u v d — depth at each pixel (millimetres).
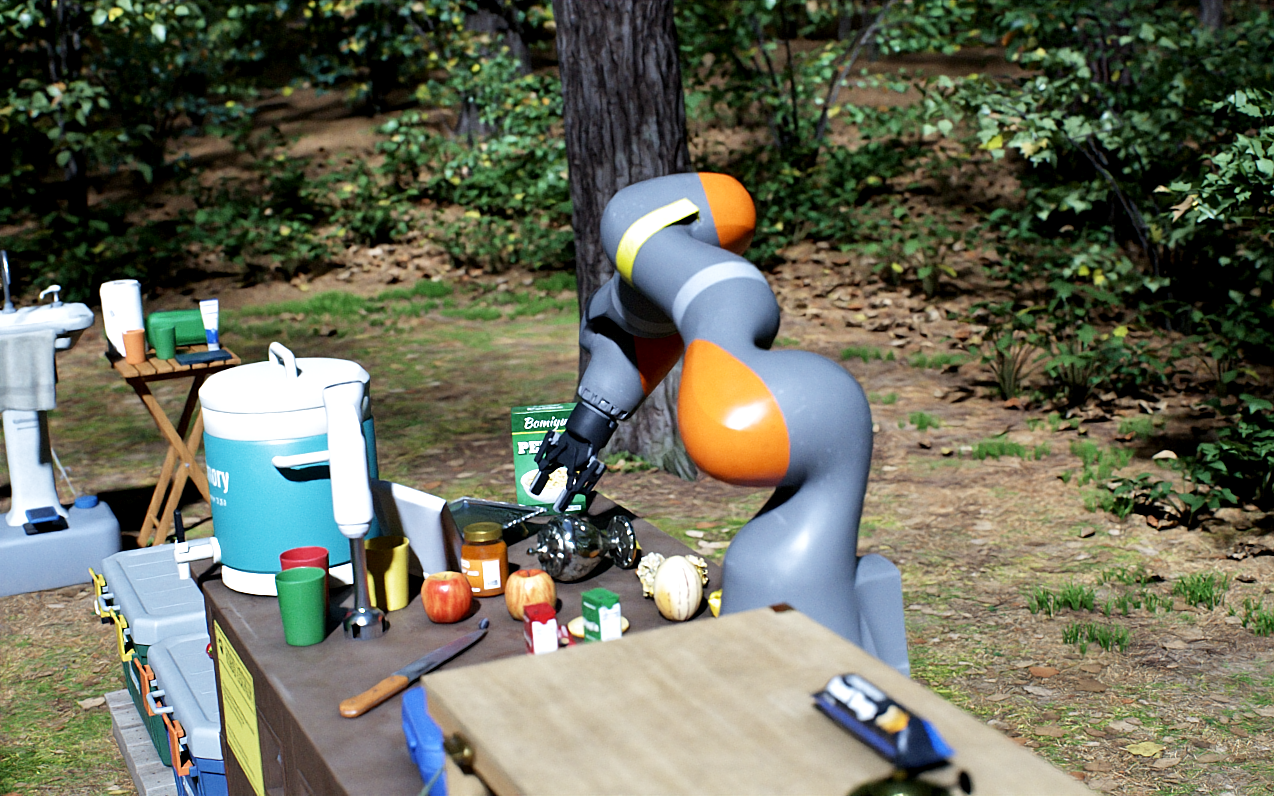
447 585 2830
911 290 10241
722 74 12607
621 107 6785
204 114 16936
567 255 11088
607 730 1778
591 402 3038
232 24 19700
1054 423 7292
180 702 3656
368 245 12804
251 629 2871
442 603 2828
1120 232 11325
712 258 2553
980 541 5905
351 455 2741
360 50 19138
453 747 1814
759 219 11686
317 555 2927
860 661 1915
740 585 2412
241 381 3001
